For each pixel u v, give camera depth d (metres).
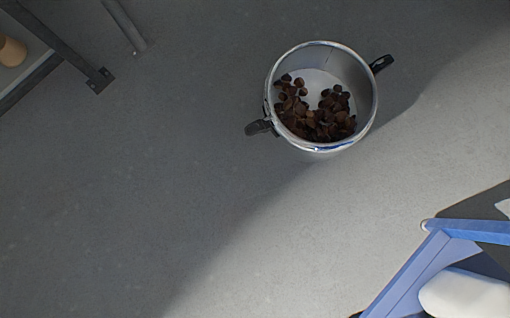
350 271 0.929
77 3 1.097
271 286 0.924
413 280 0.810
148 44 1.060
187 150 0.999
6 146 1.007
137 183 0.982
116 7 0.834
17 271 0.938
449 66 1.041
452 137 0.998
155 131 1.011
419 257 0.820
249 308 0.914
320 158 0.915
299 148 0.829
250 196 0.971
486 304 0.614
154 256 0.942
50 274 0.936
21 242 0.953
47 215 0.967
